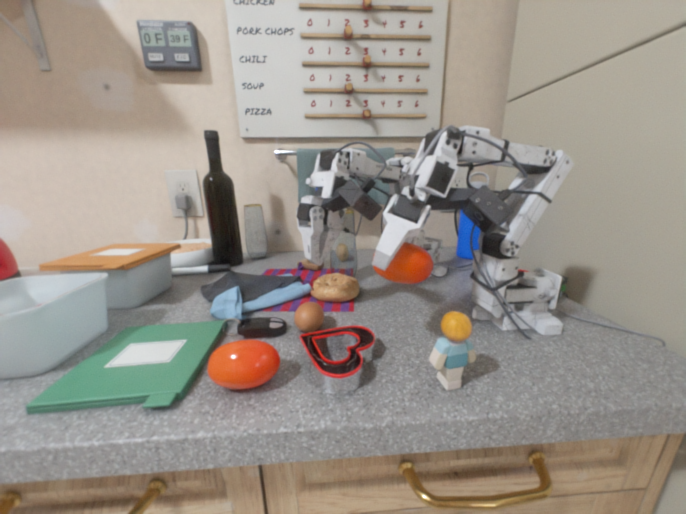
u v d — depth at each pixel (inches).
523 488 13.16
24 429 9.44
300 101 28.06
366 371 12.04
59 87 26.79
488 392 10.78
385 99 28.53
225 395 10.81
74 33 25.70
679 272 14.36
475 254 15.15
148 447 9.07
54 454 8.90
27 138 27.81
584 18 19.24
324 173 14.77
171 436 9.11
